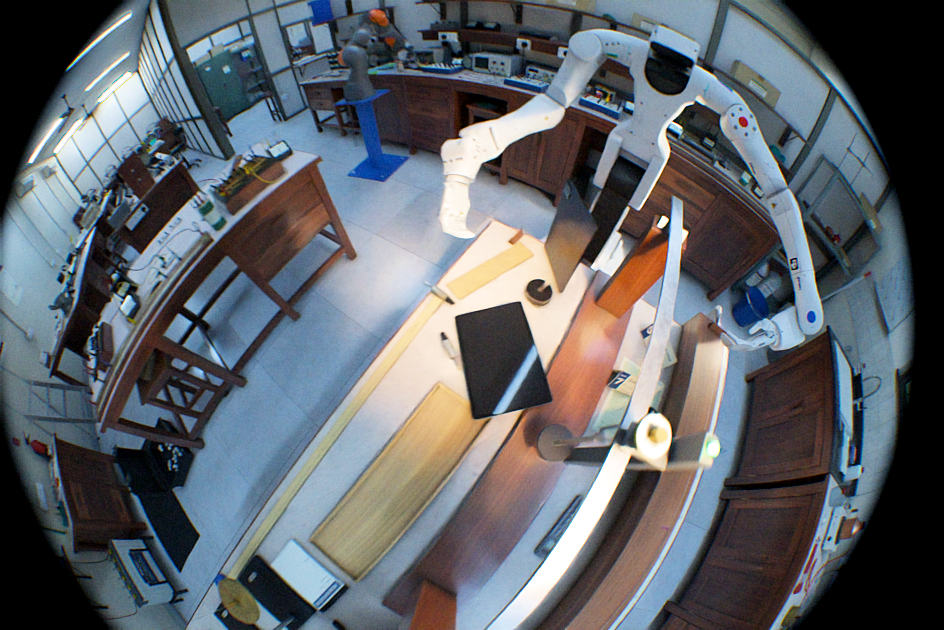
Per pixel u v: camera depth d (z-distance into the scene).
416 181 2.165
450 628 0.250
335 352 1.489
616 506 0.454
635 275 0.503
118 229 1.054
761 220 0.876
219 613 0.257
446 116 1.823
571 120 1.342
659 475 0.404
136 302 0.712
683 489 0.377
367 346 1.503
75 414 0.824
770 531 0.417
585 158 1.984
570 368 0.583
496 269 0.729
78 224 1.894
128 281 0.724
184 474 1.060
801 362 0.740
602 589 0.305
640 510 0.385
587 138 1.805
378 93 1.637
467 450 0.515
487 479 0.486
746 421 1.142
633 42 0.349
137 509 0.847
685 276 1.687
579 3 0.813
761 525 0.503
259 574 0.358
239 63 3.388
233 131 3.685
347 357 1.475
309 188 1.176
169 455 1.126
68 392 0.830
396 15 1.565
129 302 0.686
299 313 1.612
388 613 0.359
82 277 0.895
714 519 0.893
